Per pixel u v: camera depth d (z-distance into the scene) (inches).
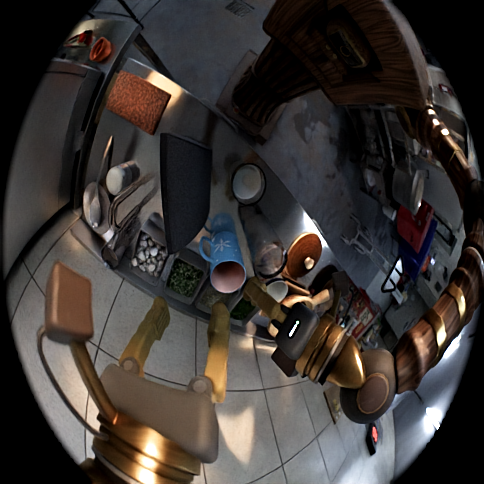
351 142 47.73
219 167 14.14
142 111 9.24
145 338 4.22
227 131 12.65
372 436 13.12
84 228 11.44
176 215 10.19
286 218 18.39
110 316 10.53
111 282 12.83
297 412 17.66
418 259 56.09
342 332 4.65
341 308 35.25
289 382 22.64
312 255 21.01
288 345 5.08
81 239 10.44
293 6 3.56
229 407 13.35
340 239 72.21
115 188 10.07
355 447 11.79
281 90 19.26
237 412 13.33
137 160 11.58
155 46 20.11
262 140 39.95
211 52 26.92
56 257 6.41
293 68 12.38
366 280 107.75
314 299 22.39
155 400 1.97
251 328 25.83
